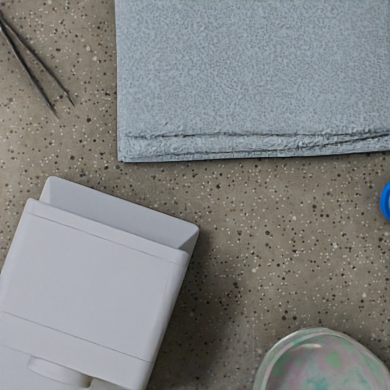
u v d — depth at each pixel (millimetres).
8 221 803
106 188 804
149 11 788
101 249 711
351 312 800
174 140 789
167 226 774
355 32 790
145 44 787
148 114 784
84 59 809
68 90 808
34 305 706
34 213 713
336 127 783
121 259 711
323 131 783
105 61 809
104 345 705
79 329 705
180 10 789
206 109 785
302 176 805
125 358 704
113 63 809
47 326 706
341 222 804
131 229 764
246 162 806
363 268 802
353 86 786
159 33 787
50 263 710
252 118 785
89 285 709
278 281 801
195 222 803
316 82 787
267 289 801
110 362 704
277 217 804
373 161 806
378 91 788
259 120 785
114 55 809
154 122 784
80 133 806
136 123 784
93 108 807
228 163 806
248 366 798
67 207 764
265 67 789
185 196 804
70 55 809
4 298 706
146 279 710
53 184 777
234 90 786
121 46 805
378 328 800
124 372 704
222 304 800
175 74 786
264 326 800
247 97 786
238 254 802
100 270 710
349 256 803
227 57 789
